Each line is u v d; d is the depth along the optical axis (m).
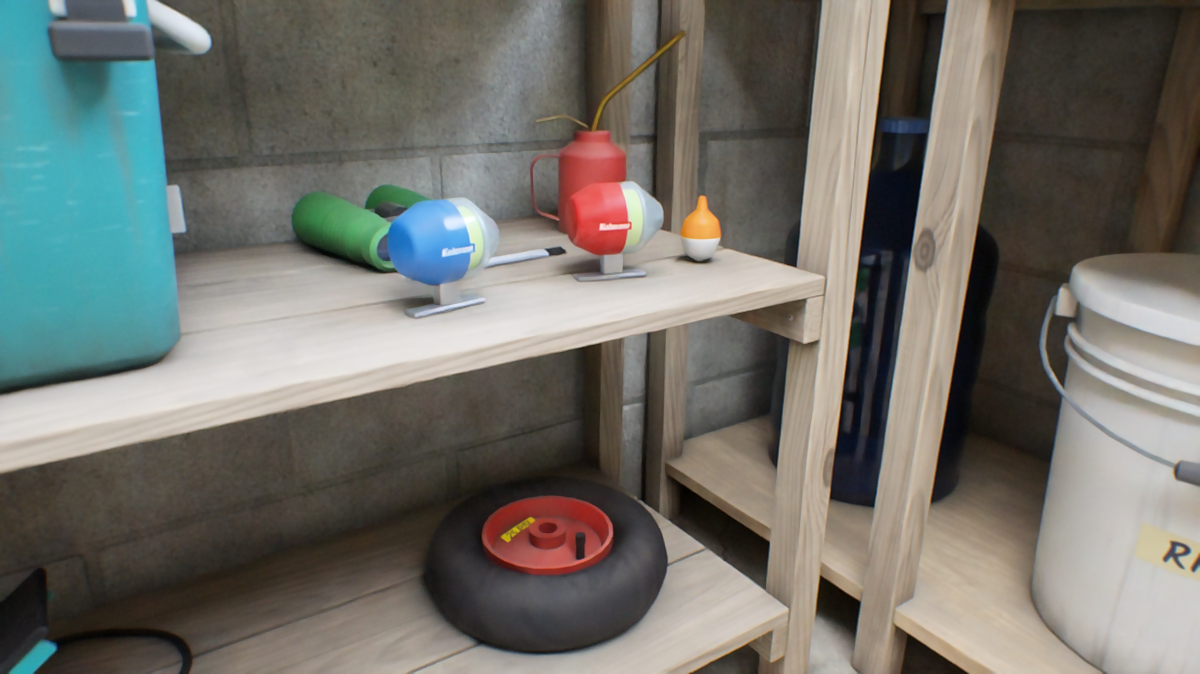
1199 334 0.634
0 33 0.390
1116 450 0.723
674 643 0.785
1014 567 0.934
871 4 0.649
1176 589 0.703
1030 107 1.126
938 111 0.712
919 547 0.854
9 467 0.401
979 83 0.681
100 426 0.420
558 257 0.772
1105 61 1.038
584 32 0.963
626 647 0.779
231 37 0.756
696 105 1.019
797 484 0.797
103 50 0.391
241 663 0.753
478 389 1.019
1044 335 0.788
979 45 0.671
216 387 0.463
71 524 0.796
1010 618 0.848
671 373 1.129
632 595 0.774
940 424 0.806
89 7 0.390
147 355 0.480
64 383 0.466
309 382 0.476
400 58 0.847
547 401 1.087
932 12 1.188
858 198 0.709
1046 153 1.120
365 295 0.643
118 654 0.762
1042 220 1.141
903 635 0.891
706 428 1.282
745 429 1.276
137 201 0.451
